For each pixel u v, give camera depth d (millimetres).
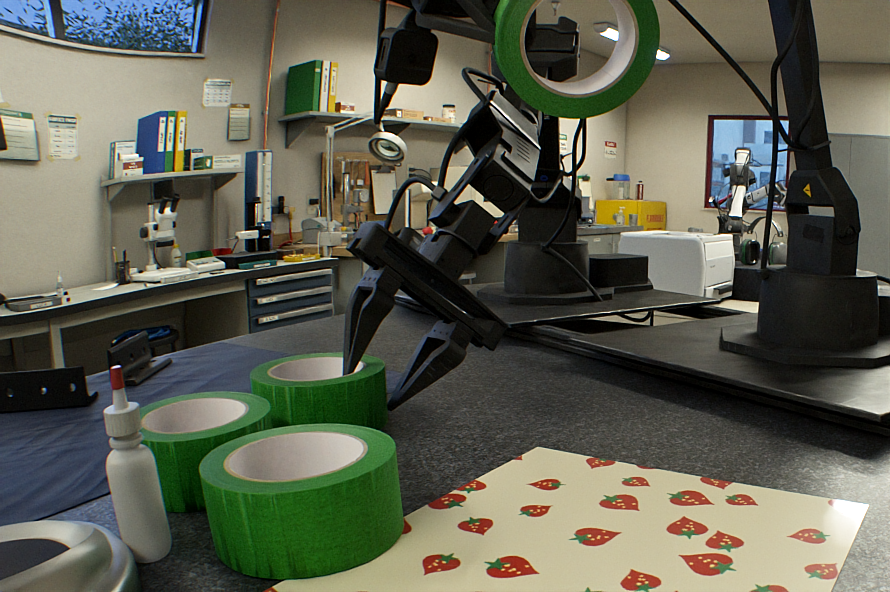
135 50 2458
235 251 3373
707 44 6079
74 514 324
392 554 349
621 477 473
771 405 656
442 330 593
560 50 803
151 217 2470
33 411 490
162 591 275
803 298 735
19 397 481
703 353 738
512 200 613
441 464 478
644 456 517
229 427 383
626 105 7320
